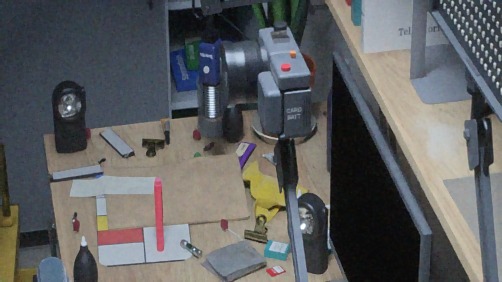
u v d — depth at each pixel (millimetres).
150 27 4081
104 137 3252
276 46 1672
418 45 2261
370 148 2343
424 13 2240
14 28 3996
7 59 4031
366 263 2439
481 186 1621
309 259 2838
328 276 2843
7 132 4125
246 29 4417
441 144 2128
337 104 2538
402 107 2217
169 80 4183
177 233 2957
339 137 2546
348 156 2494
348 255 2562
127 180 3107
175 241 2935
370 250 2404
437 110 2210
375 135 2317
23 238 4360
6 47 4015
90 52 4074
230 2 2908
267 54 1667
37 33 4017
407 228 2172
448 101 2229
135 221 2983
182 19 4682
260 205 2994
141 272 2855
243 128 3295
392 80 2285
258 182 3071
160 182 2840
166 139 3239
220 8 2917
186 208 3020
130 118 4189
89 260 2757
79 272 2758
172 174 3119
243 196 3038
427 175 2063
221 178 3084
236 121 3208
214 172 3104
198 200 3035
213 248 2920
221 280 2834
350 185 2499
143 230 2966
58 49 4050
